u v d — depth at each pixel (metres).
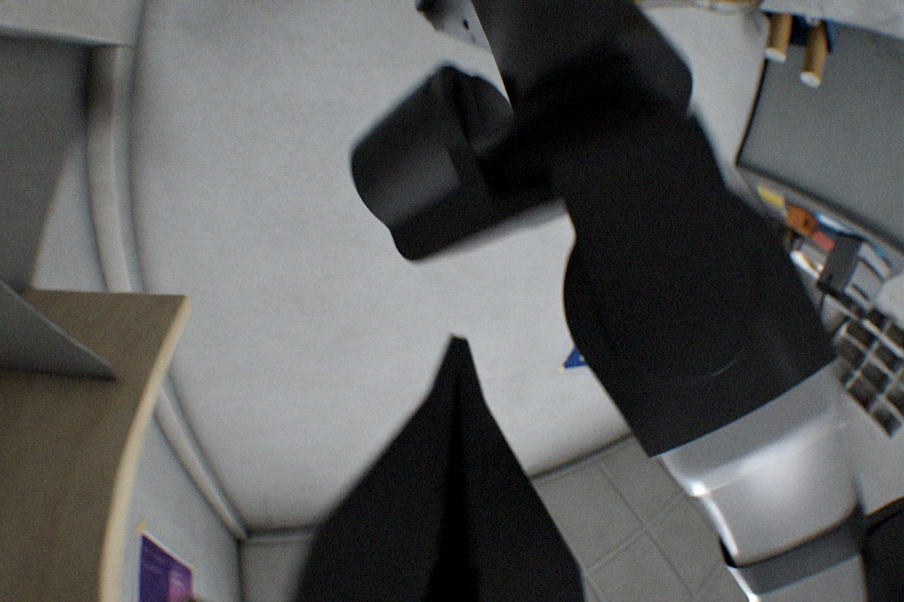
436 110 0.088
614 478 1.729
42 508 0.058
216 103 0.321
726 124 0.689
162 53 0.245
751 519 0.055
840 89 0.361
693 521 1.438
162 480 0.457
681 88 0.063
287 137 0.391
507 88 0.083
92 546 0.065
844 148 0.412
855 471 0.943
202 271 0.441
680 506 1.552
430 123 0.091
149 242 0.375
